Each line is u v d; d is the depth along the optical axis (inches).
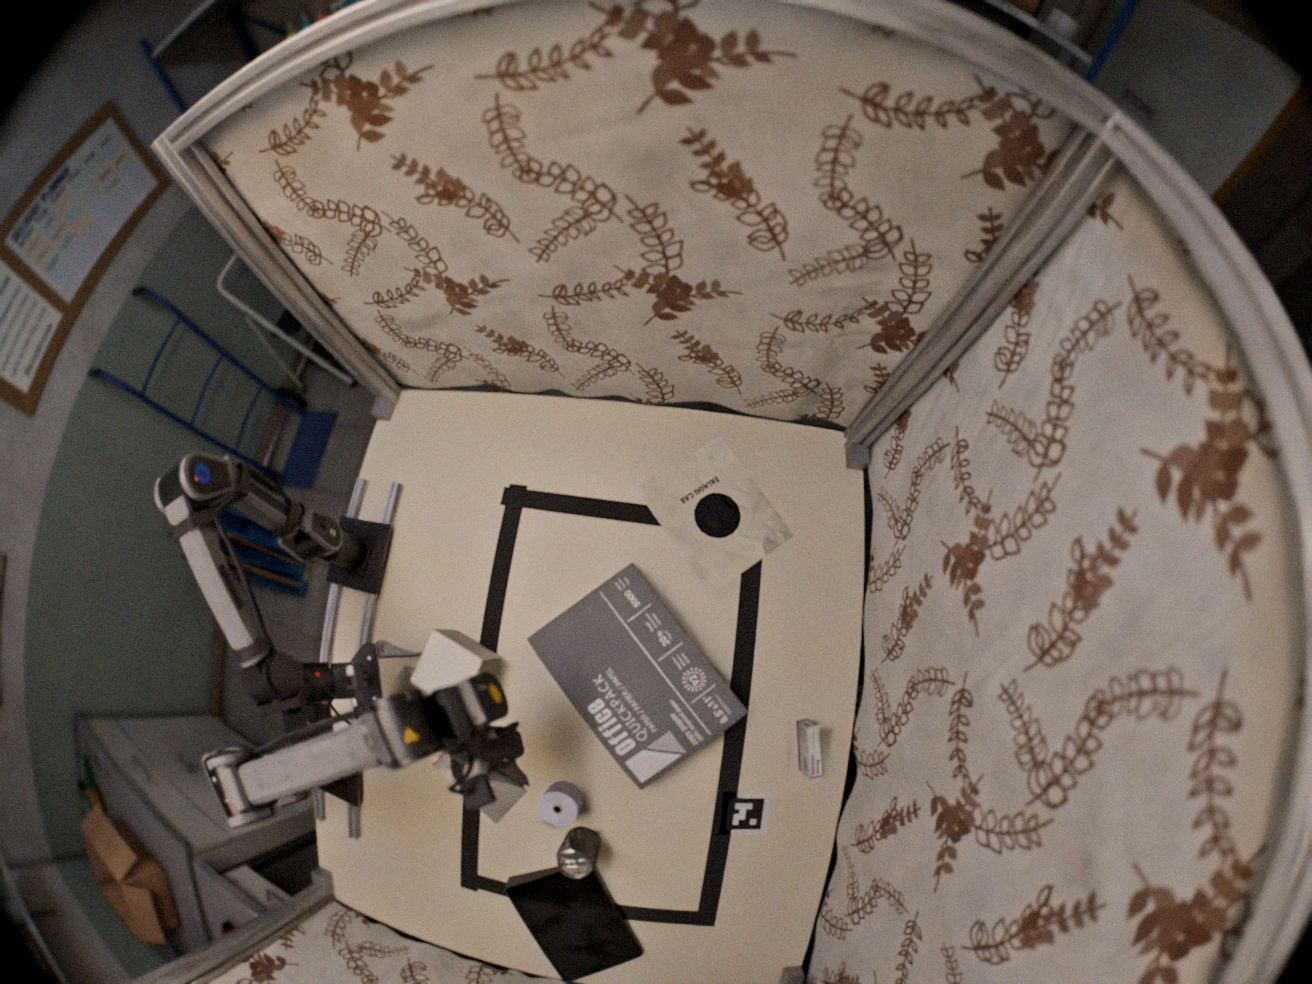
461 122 11.39
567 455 31.45
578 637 25.59
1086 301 10.16
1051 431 12.77
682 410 32.64
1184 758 4.60
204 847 18.69
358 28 5.49
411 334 26.00
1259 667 3.07
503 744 18.56
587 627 25.77
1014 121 7.95
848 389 28.07
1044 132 7.63
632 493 30.74
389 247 18.15
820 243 16.43
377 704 13.20
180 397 40.71
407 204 15.09
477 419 32.21
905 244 15.65
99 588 26.00
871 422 27.47
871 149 11.34
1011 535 14.86
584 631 25.70
